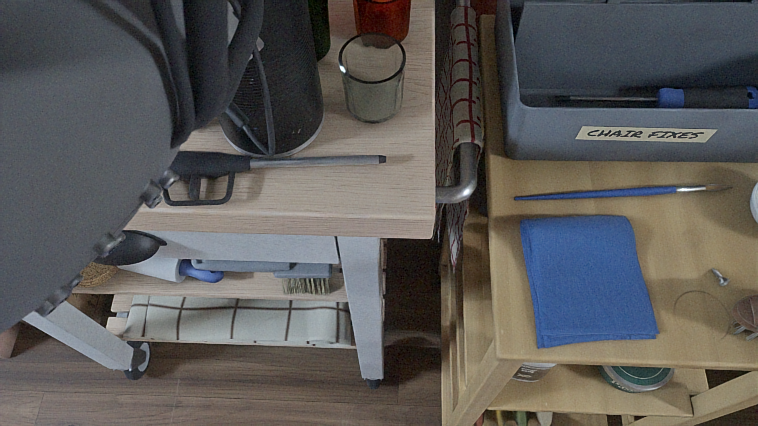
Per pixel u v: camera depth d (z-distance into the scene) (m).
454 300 1.174
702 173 0.638
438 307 1.408
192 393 1.325
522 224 0.607
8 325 0.108
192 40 0.102
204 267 0.888
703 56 0.636
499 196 0.629
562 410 0.817
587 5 0.578
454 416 0.973
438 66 1.122
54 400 1.323
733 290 0.577
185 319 1.196
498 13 0.684
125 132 0.101
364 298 0.789
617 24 0.598
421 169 0.552
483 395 0.737
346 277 0.725
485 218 0.953
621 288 0.573
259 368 1.348
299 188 0.545
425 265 1.457
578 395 0.825
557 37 0.616
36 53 0.083
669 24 0.597
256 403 1.313
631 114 0.560
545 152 0.627
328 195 0.541
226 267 0.888
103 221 0.109
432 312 1.402
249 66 0.449
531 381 0.828
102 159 0.097
